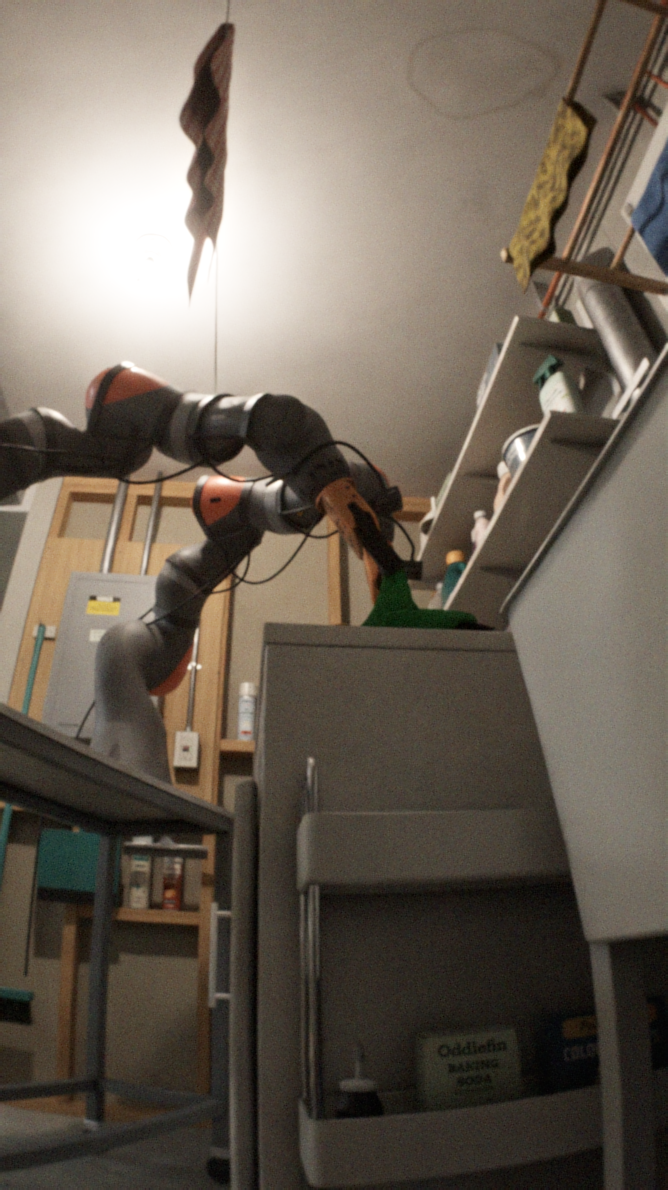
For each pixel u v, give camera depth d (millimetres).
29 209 1598
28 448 1033
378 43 1278
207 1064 1532
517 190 1616
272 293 1910
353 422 2390
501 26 1227
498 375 1600
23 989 1615
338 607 2420
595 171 1549
